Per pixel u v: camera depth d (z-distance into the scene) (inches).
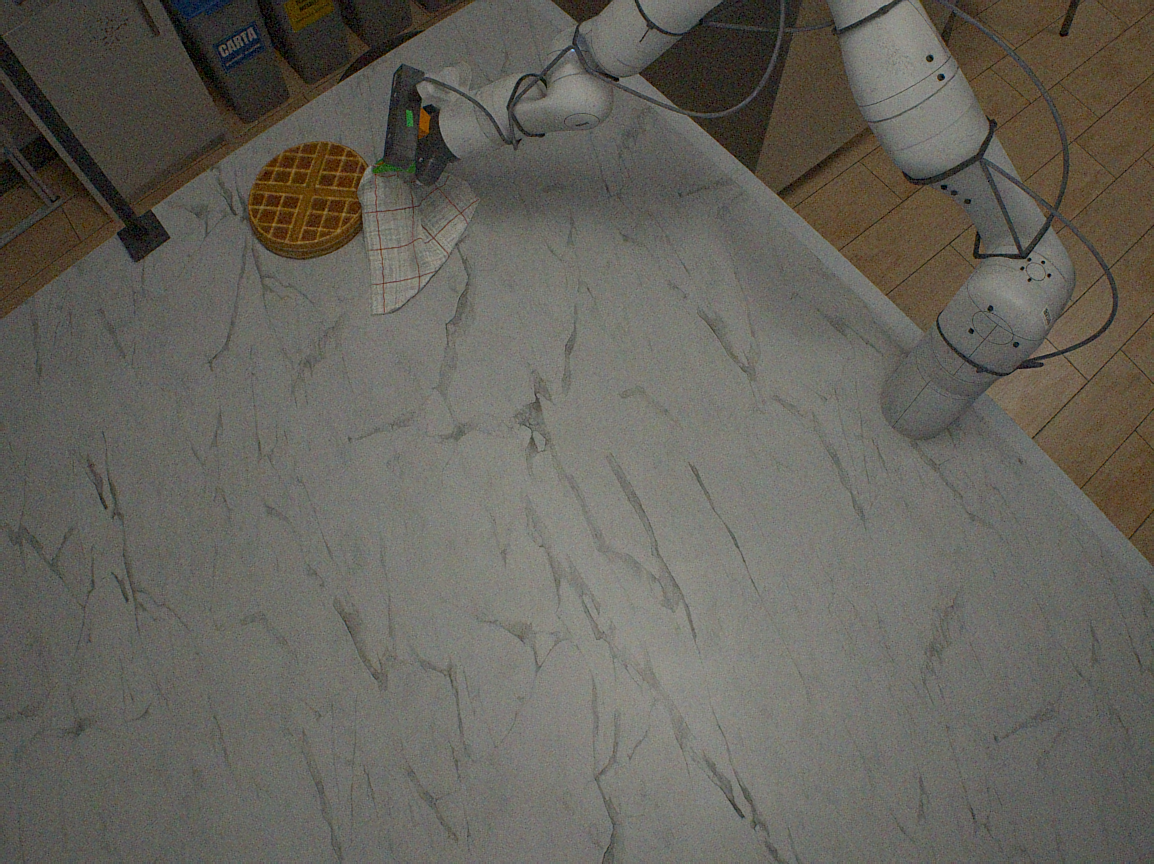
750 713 36.76
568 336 43.15
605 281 44.21
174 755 36.27
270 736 36.60
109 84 74.28
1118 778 35.19
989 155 27.63
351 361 42.85
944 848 34.50
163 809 35.44
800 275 44.22
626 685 37.27
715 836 34.99
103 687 37.31
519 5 51.19
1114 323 83.03
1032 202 29.10
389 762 36.22
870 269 85.30
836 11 27.50
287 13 83.93
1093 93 93.86
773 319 43.34
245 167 47.23
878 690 36.97
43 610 38.56
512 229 45.39
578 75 33.97
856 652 37.57
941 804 35.16
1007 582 38.50
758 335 43.04
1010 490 40.04
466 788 35.83
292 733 36.65
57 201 89.25
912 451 40.81
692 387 42.11
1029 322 29.27
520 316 43.57
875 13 26.01
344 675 37.54
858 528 39.54
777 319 43.34
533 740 36.51
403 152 37.06
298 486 40.62
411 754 36.34
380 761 36.24
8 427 41.91
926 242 86.40
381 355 42.94
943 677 37.08
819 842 34.79
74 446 41.48
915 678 37.10
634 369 42.48
